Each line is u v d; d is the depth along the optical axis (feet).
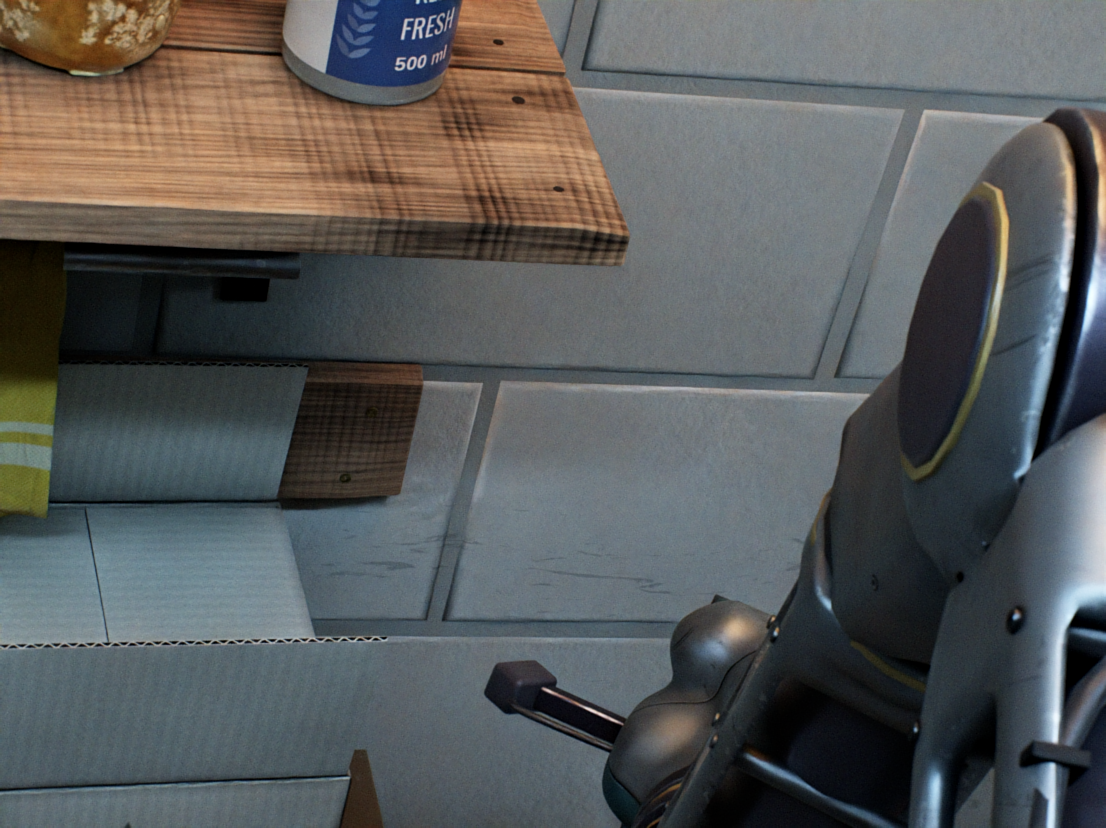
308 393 4.927
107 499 4.900
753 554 5.527
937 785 1.909
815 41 4.760
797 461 5.389
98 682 4.149
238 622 4.725
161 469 4.871
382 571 5.337
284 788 4.456
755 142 4.872
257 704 4.276
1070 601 1.755
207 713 4.265
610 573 5.474
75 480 4.843
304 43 3.941
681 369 5.173
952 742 1.896
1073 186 1.886
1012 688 1.757
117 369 4.658
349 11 3.871
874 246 5.092
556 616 5.519
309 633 4.742
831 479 5.440
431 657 5.523
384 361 5.007
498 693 3.799
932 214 5.064
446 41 3.971
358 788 5.533
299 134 3.869
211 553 4.855
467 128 3.978
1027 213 1.903
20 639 4.582
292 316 4.894
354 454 5.043
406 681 5.551
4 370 4.415
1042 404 1.841
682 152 4.851
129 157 3.730
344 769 4.460
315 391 4.928
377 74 3.930
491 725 5.687
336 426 4.990
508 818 5.883
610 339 5.088
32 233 3.638
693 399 5.227
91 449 4.793
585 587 5.484
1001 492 1.865
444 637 5.498
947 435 1.936
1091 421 1.821
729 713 2.716
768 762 2.703
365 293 4.897
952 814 1.903
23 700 4.142
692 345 5.141
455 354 5.030
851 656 2.446
